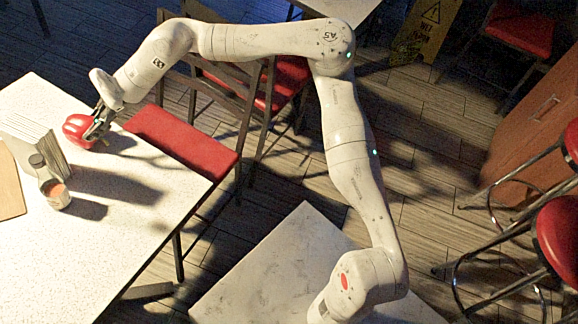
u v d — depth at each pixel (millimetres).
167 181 969
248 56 761
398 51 2483
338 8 1516
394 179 2060
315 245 1006
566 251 1071
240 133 1347
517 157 1874
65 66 2085
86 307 781
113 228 879
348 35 713
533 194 1965
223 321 865
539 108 1711
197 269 1615
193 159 1340
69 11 2323
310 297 929
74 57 2131
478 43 2782
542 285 1867
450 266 1833
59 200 845
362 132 695
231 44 752
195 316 860
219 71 1260
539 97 1948
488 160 2162
